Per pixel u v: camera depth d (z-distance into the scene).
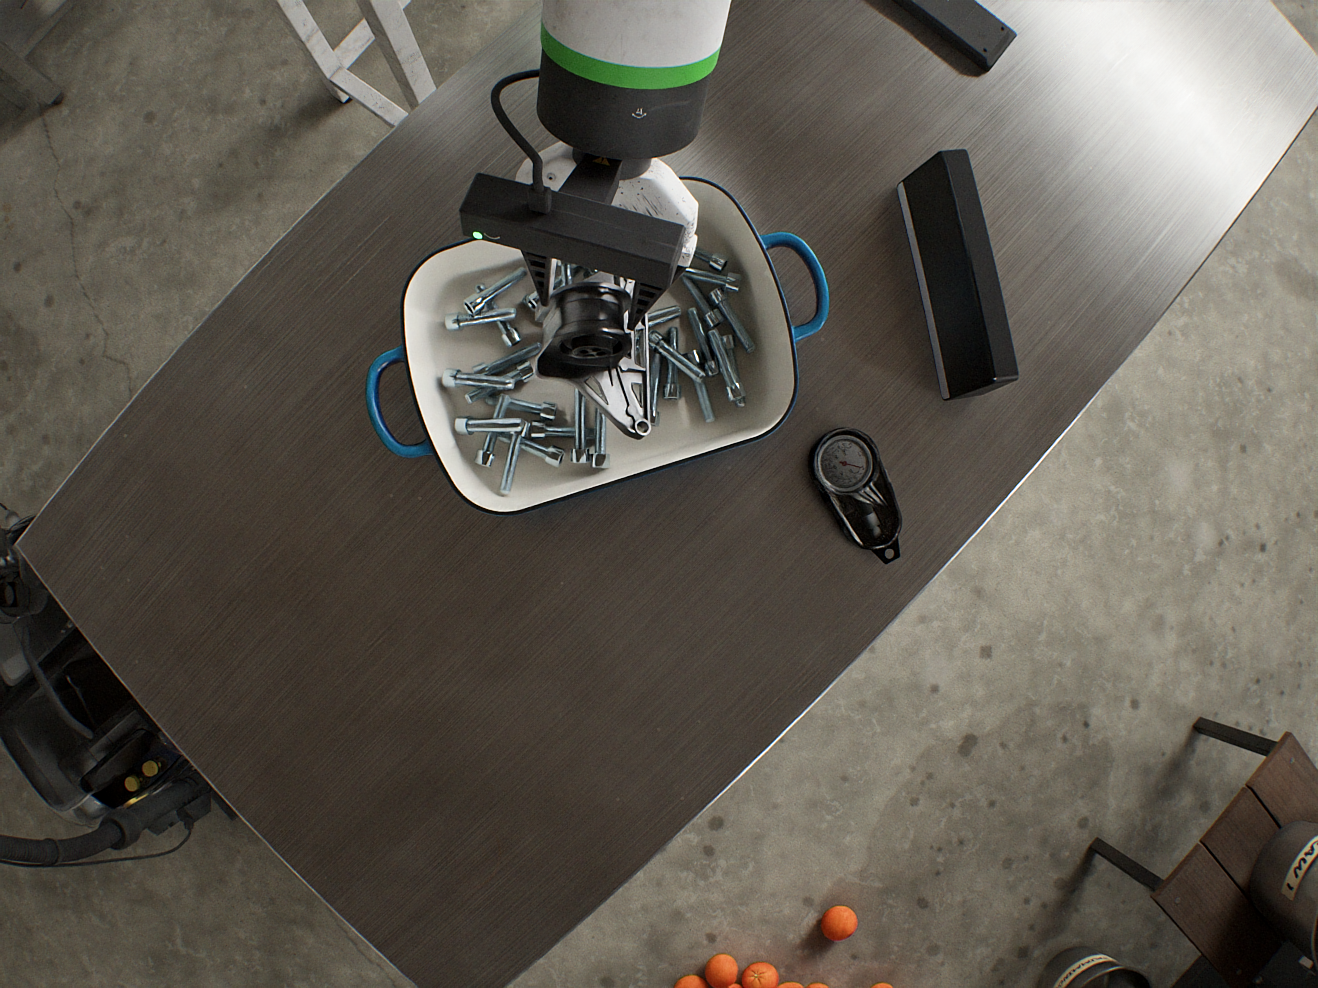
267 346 0.945
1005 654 1.799
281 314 0.946
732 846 1.783
